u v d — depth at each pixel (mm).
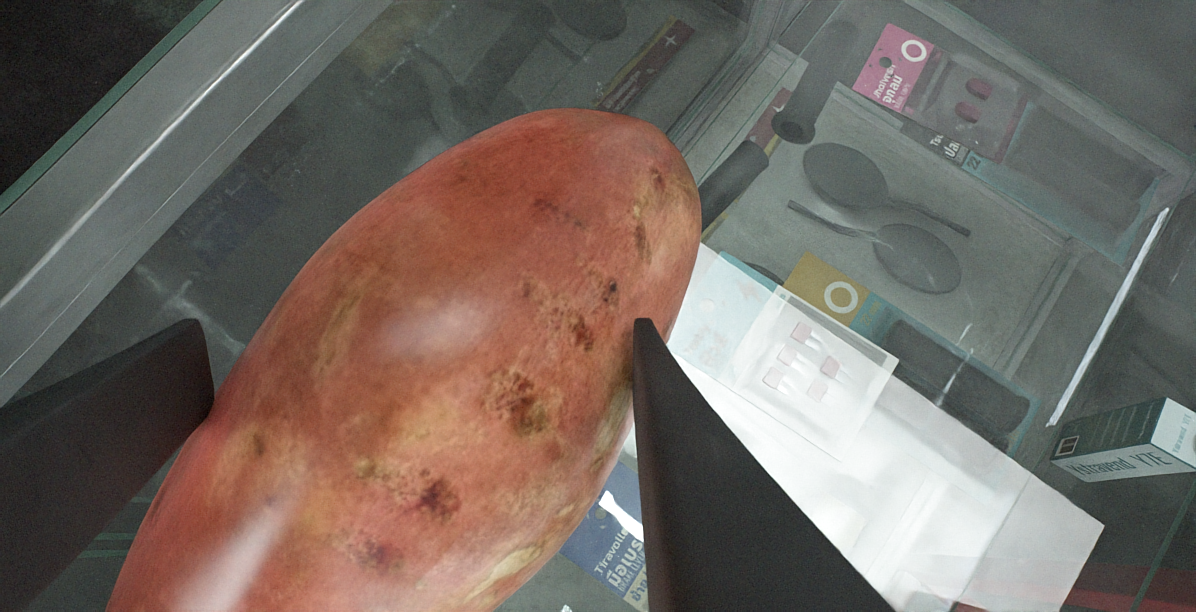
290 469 134
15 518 103
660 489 94
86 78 1333
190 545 141
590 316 150
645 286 163
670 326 180
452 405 135
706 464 98
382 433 133
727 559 79
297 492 133
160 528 149
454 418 136
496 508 142
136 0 1382
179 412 147
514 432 141
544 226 149
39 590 108
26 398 116
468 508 140
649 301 165
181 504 146
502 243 144
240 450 138
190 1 1382
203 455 146
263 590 137
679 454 100
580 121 167
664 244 167
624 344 158
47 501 109
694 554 80
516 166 156
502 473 141
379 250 142
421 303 136
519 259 144
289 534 135
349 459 133
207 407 158
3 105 1315
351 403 132
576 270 148
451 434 136
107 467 124
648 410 115
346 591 139
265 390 138
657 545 88
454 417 136
